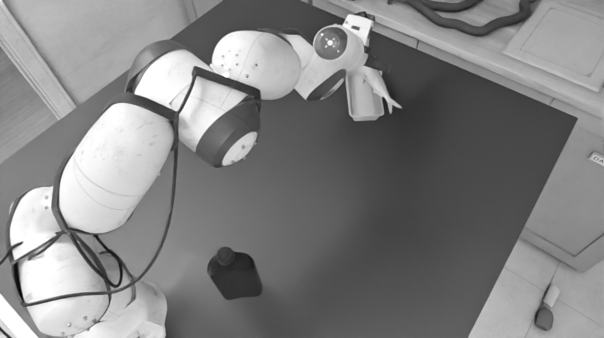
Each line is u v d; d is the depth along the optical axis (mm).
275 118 1231
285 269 967
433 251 976
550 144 1136
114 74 2178
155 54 588
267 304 923
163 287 954
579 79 1231
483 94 1251
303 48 917
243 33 617
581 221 1532
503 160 1113
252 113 592
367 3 1497
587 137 1287
